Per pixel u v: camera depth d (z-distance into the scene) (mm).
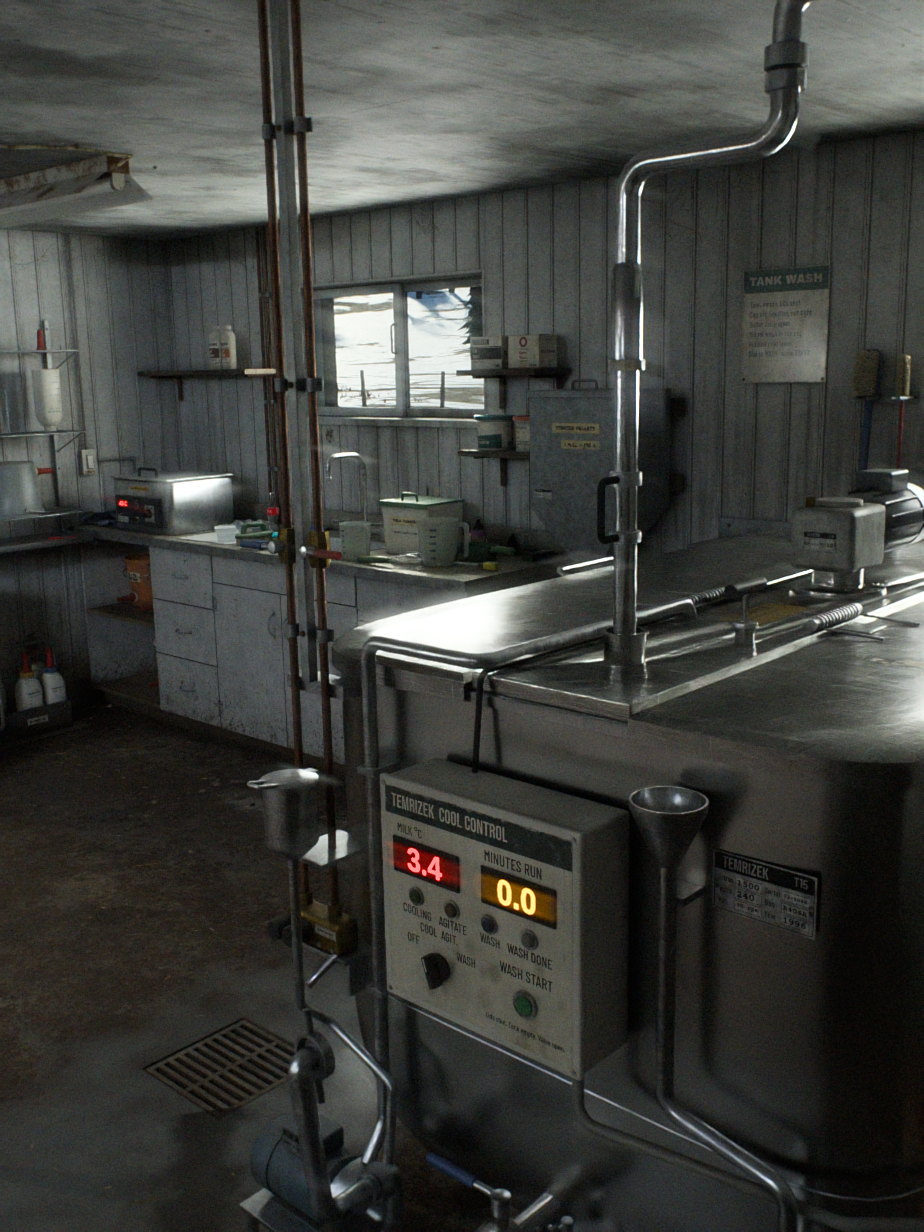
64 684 5575
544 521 4262
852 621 2171
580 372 4434
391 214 4945
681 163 1700
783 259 3834
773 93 1592
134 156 3632
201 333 5920
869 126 3409
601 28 2346
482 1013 1788
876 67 2716
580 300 4383
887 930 1527
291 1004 3134
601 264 4298
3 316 5438
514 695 1826
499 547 4416
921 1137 1605
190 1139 2590
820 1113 1597
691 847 1651
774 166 3805
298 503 2026
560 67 2652
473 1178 1883
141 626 6136
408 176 4116
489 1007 1776
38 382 5430
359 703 2086
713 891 1636
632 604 1891
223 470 5984
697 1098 1714
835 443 3815
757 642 2030
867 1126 1583
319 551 1968
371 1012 2201
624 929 1719
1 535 5554
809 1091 1599
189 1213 2363
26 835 4321
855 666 1863
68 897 3802
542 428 4180
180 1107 2705
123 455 5973
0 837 4308
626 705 1687
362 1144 2563
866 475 2542
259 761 5083
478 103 2998
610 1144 1840
